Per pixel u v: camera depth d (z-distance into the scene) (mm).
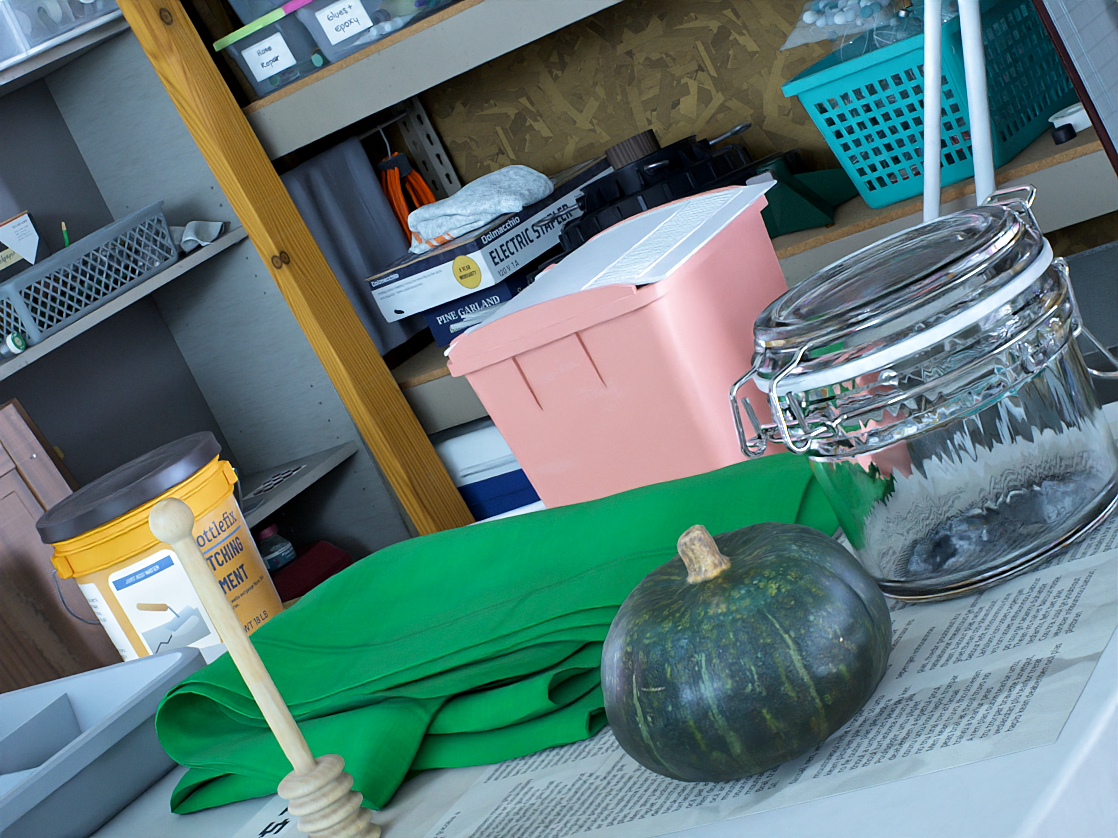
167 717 776
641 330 2503
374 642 787
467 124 4162
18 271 3699
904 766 533
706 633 548
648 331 2501
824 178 3478
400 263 3836
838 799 534
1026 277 600
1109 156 2705
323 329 3693
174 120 3845
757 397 2628
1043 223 3102
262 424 4026
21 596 3134
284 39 3913
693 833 555
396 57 3556
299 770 649
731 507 744
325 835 648
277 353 3938
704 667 546
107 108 3915
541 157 4108
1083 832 490
